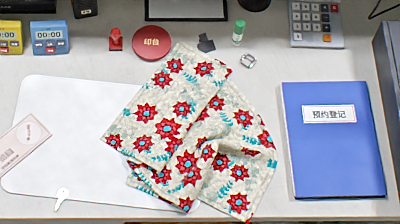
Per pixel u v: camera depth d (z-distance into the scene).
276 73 1.898
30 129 1.805
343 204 1.740
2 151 1.777
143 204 1.728
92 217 1.717
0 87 1.868
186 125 1.797
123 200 1.732
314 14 1.961
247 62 1.911
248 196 1.740
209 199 1.734
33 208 1.724
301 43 1.924
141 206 1.726
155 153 1.757
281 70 1.902
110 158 1.780
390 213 1.731
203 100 1.832
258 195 1.742
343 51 1.931
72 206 1.728
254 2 1.944
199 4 1.977
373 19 1.978
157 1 1.979
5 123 1.822
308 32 1.940
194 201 1.733
